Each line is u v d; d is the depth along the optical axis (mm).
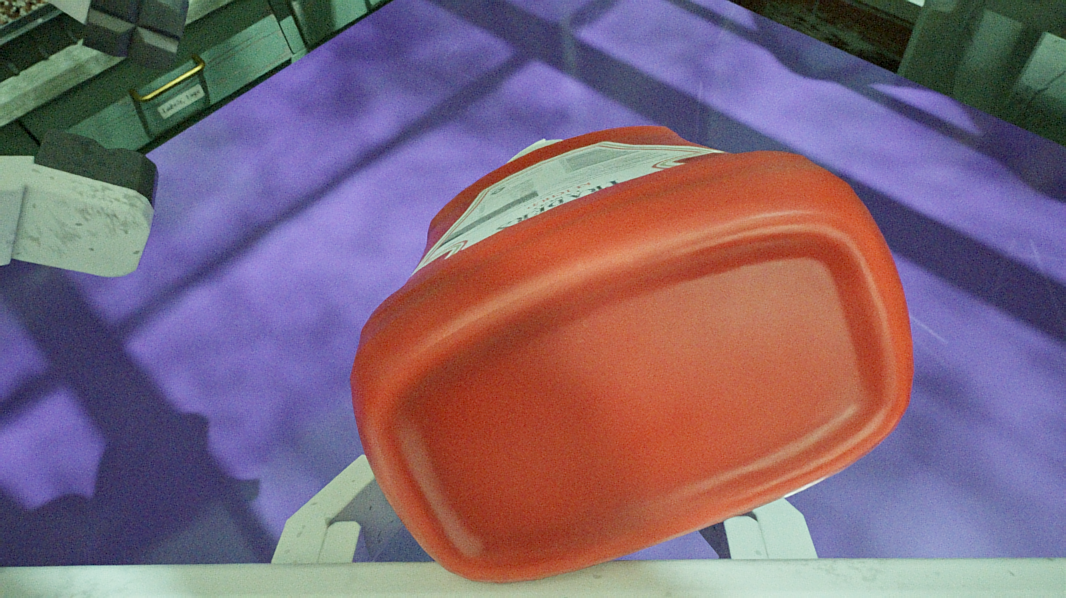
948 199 645
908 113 708
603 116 752
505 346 98
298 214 719
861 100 725
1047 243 609
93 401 621
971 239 619
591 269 95
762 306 97
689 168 110
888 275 97
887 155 681
